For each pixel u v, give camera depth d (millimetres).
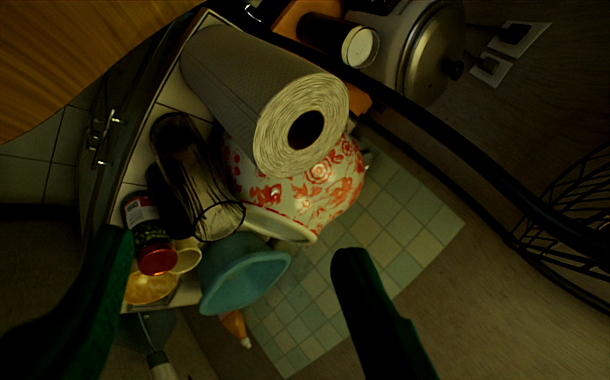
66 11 245
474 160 197
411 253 588
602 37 411
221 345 923
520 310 415
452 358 475
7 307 670
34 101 274
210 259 618
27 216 877
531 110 448
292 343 739
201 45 277
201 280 629
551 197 396
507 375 412
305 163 266
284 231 414
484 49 518
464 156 204
